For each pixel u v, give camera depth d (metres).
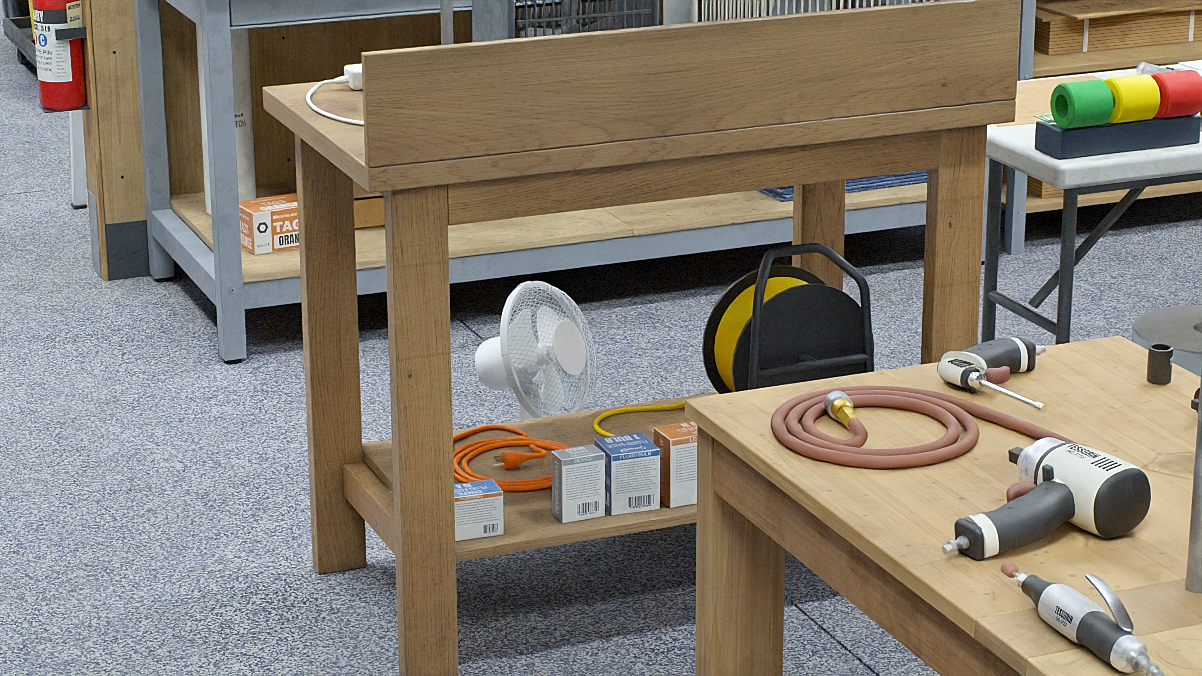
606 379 5.487
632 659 4.192
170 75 6.090
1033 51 6.198
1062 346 2.882
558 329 4.739
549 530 4.138
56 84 6.003
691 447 4.207
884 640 4.256
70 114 6.714
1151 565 2.304
